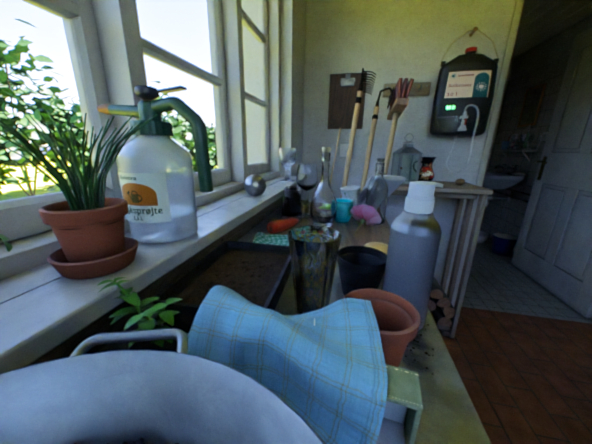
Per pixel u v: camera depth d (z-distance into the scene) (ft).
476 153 5.076
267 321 0.752
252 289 1.380
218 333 0.787
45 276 1.058
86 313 0.876
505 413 3.678
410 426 0.667
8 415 0.504
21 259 1.084
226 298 0.849
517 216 9.328
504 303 6.317
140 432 0.561
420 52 4.826
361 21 4.898
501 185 9.381
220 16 2.754
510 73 10.462
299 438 0.424
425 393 0.940
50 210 1.049
